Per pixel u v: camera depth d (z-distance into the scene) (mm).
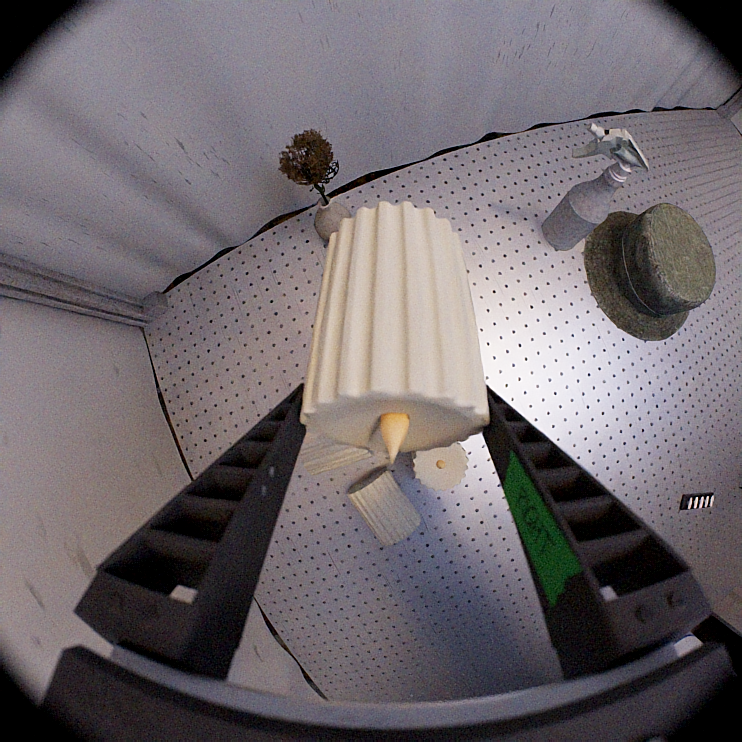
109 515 343
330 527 527
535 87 392
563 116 490
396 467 520
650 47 273
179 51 184
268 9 182
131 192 326
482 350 514
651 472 470
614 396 486
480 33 271
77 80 141
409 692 494
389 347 106
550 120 507
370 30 246
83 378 393
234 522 68
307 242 560
